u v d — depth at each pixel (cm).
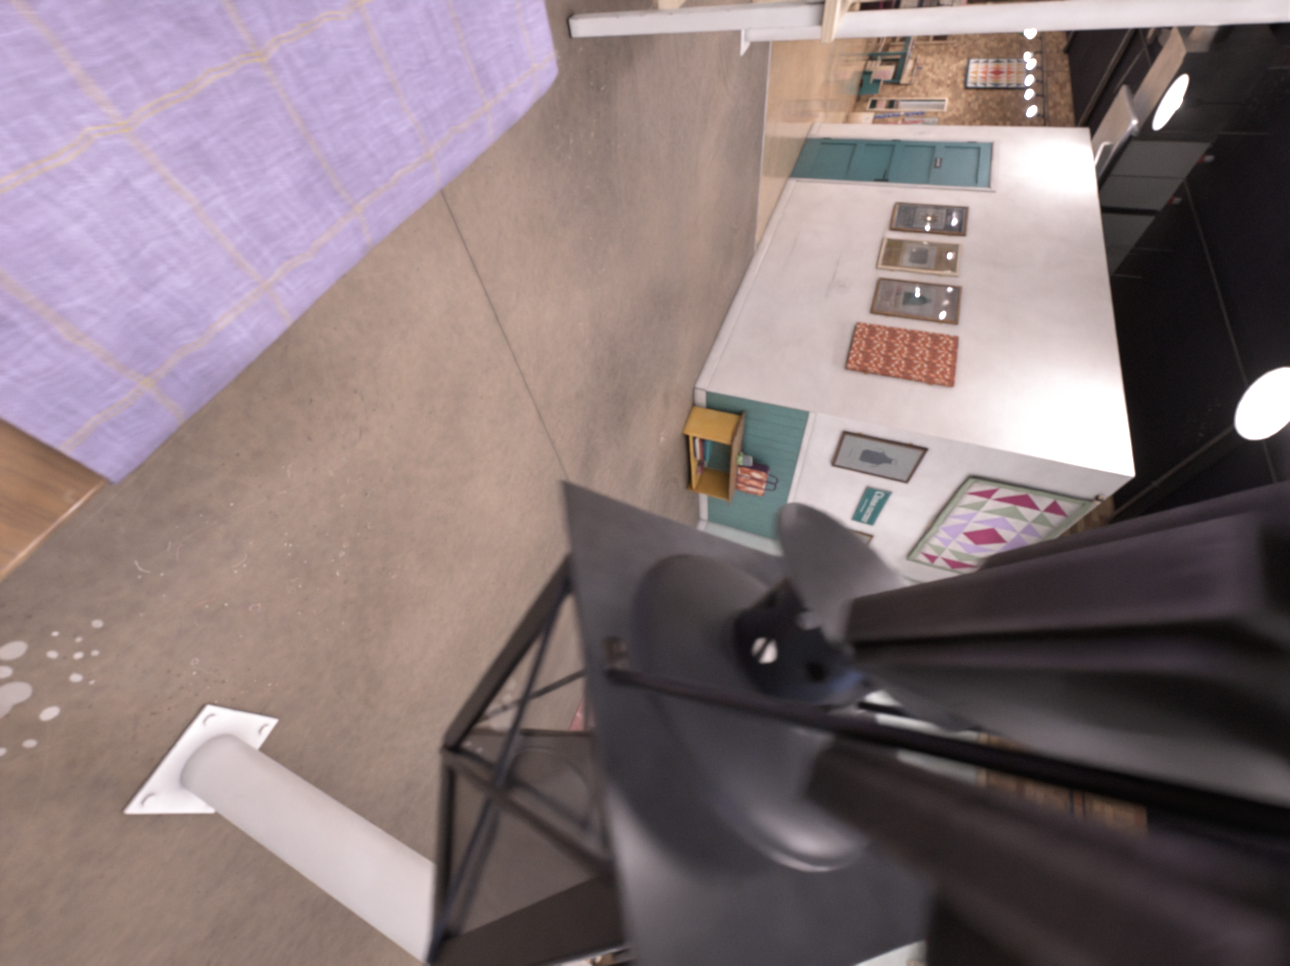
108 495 78.5
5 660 72.3
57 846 83.8
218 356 21.5
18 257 16.0
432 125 28.6
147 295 19.0
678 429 395.9
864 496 435.3
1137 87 738.2
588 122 174.6
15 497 17.3
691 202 292.4
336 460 114.9
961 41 1237.9
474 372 151.8
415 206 29.2
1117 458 322.6
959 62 1174.1
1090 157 511.3
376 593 137.1
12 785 76.5
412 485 139.5
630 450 302.2
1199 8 230.1
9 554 17.5
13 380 16.5
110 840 91.1
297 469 106.6
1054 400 353.9
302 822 90.7
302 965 147.0
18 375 16.5
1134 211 540.4
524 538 207.0
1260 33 438.7
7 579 70.4
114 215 17.7
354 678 137.4
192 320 20.4
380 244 111.5
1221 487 402.4
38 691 76.6
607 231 207.0
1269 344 393.7
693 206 297.3
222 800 95.0
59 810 82.8
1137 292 595.0
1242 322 426.2
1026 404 355.4
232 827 113.8
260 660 109.8
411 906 81.4
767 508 514.5
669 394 348.8
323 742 132.8
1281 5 221.0
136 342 19.0
